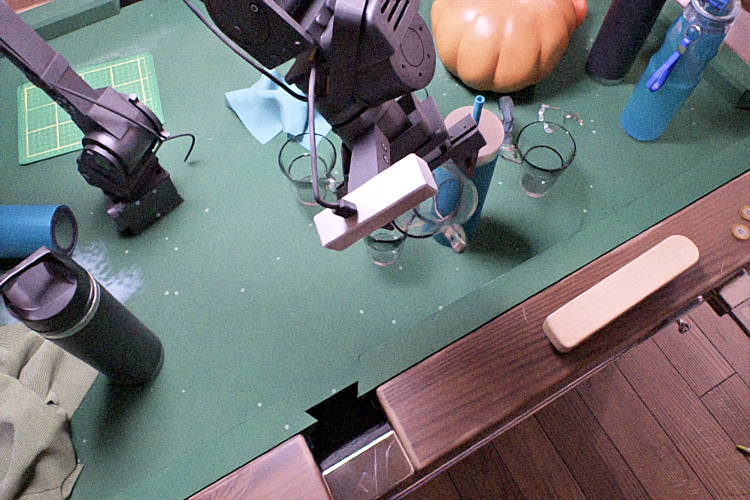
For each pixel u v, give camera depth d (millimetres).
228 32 396
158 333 732
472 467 1374
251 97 862
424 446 621
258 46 395
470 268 766
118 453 663
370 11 343
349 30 349
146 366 672
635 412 1427
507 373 657
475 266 767
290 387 695
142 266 779
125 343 611
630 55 857
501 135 611
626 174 833
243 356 715
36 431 632
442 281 758
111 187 723
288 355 714
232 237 797
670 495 1336
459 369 660
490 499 1340
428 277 761
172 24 1009
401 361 667
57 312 499
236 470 616
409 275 763
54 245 740
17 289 505
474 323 687
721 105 891
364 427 791
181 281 767
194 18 1015
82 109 639
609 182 827
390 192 364
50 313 497
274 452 621
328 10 384
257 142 877
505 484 1355
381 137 433
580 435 1404
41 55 600
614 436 1401
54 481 635
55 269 510
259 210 818
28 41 588
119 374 646
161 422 678
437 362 665
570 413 1430
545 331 650
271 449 630
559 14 803
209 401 689
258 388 695
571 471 1365
